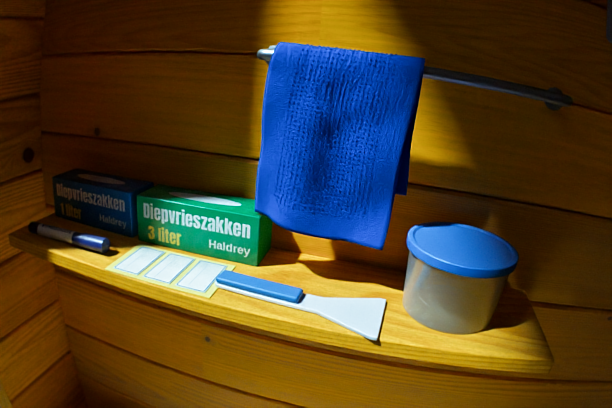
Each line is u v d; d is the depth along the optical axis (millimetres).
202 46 481
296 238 519
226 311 392
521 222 443
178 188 522
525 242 448
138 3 486
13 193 542
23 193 565
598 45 364
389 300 426
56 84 552
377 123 390
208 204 477
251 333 581
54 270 658
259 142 497
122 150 550
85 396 753
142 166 548
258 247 466
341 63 383
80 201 515
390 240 489
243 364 598
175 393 661
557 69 387
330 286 446
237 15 461
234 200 499
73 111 556
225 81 487
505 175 435
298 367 574
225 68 482
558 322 461
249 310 387
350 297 427
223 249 476
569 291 447
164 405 680
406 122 384
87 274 431
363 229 422
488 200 448
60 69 543
